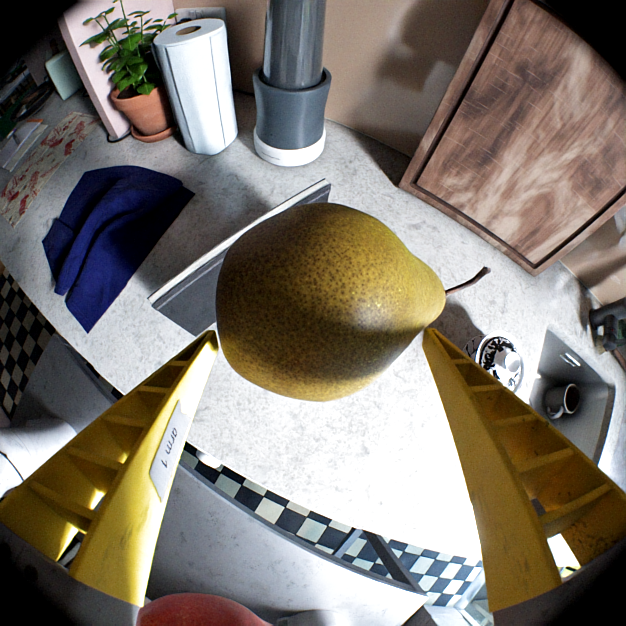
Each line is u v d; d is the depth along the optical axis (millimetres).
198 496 480
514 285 495
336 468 393
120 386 394
